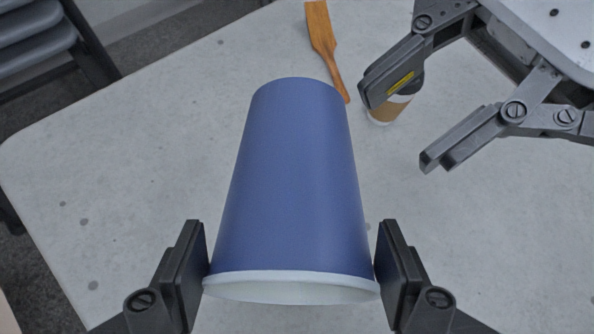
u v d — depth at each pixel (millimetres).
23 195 451
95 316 399
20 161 471
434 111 578
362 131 547
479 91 607
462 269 466
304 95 193
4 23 729
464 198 513
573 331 444
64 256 424
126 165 483
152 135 507
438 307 121
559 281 472
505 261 476
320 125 184
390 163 526
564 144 575
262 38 611
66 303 1059
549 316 450
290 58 598
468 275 463
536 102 160
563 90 187
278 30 623
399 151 537
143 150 496
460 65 630
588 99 189
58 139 490
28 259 1102
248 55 591
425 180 519
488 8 172
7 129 1288
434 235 483
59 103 1357
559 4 156
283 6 652
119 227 445
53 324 1031
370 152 531
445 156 173
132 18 1504
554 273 476
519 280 467
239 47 597
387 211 492
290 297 215
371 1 682
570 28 154
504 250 483
